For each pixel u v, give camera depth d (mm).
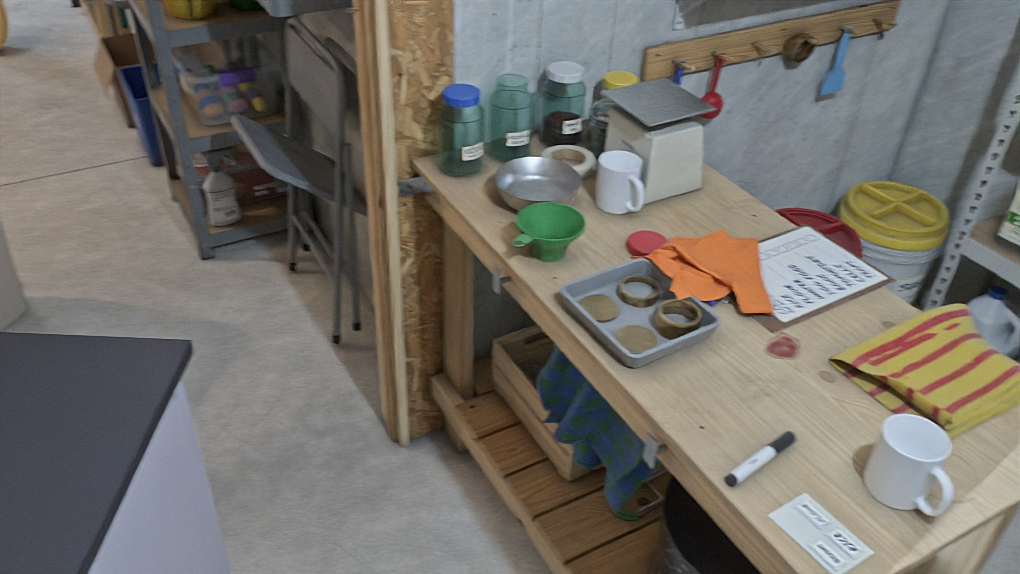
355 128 2467
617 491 1630
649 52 1983
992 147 2153
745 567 1469
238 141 2812
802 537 1093
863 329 1432
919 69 2565
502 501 2197
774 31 2147
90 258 2965
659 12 1961
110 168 3452
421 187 1888
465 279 1981
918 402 1258
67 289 2825
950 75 2518
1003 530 1355
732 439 1224
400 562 2044
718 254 1554
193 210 2864
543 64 1881
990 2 2357
